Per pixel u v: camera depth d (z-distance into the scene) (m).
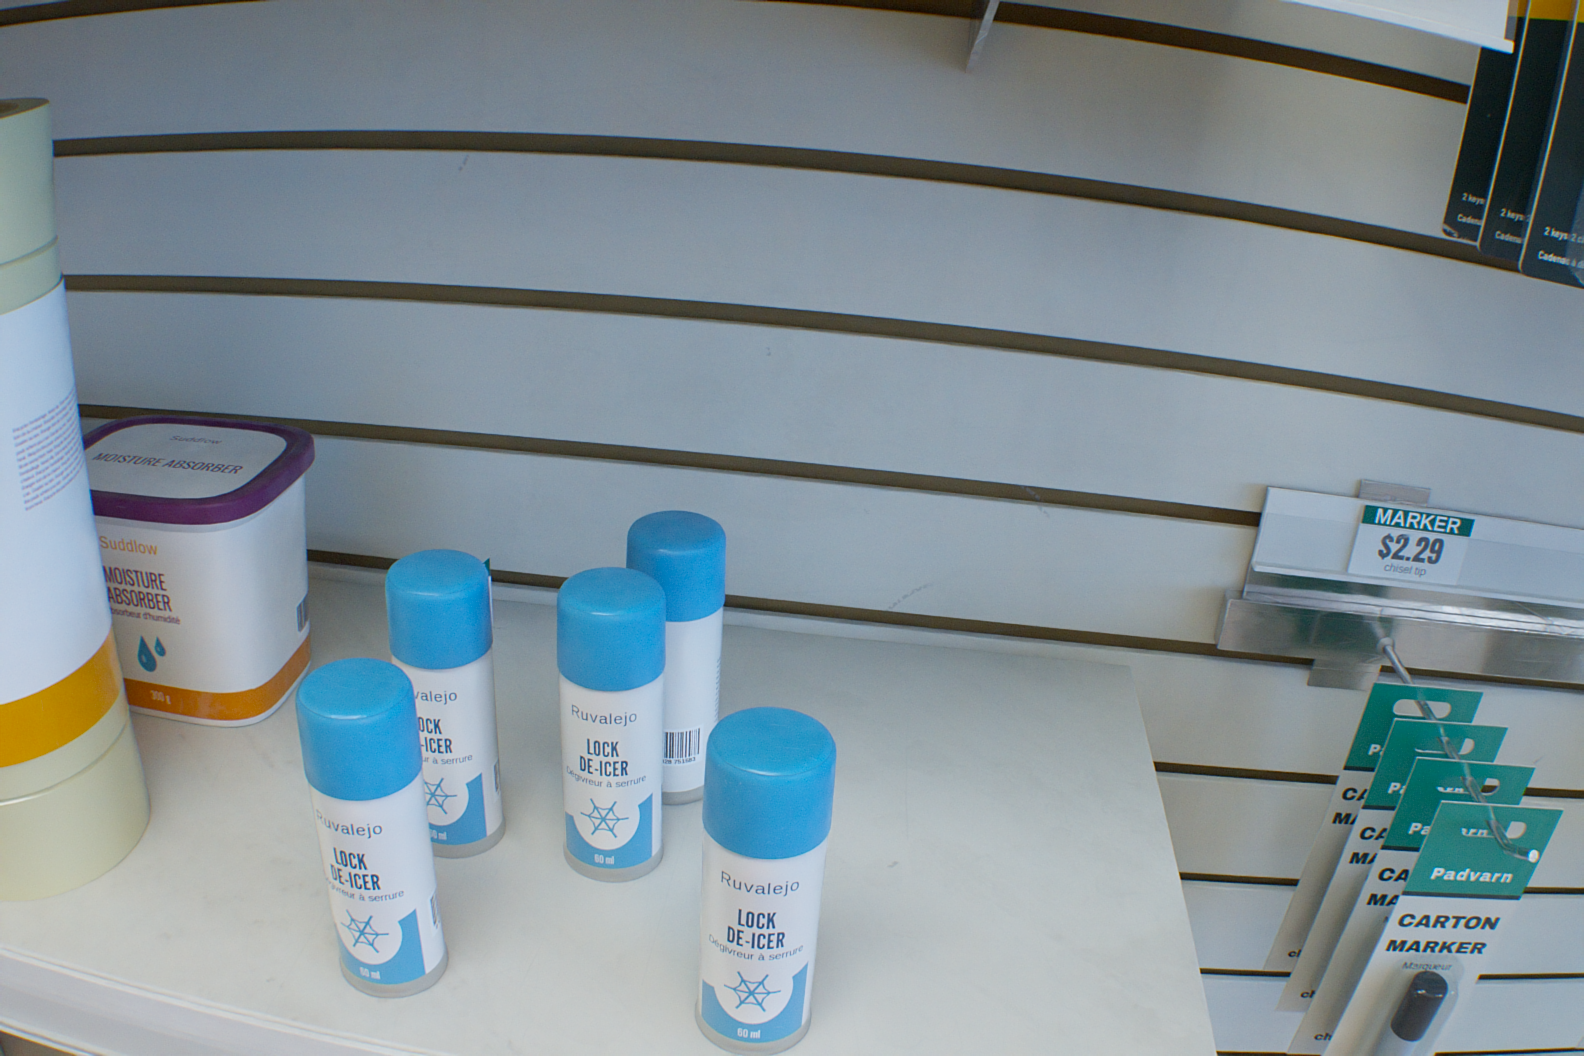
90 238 0.604
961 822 0.538
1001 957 0.465
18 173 0.347
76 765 0.431
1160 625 0.654
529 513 0.656
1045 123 0.548
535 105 0.562
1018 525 0.636
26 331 0.368
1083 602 0.652
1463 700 0.573
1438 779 0.515
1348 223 0.565
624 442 0.634
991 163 0.559
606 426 0.631
